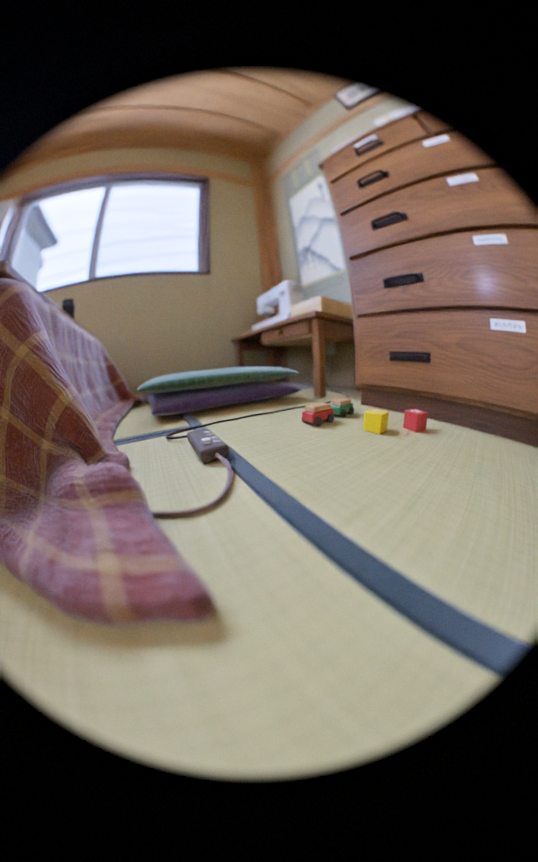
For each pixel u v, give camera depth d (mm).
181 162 746
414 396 457
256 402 772
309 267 1076
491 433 273
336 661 54
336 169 322
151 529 135
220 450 303
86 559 93
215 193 996
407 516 148
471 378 285
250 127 512
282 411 599
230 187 1021
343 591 97
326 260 948
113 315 990
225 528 168
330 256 913
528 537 55
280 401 762
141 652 57
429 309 344
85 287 842
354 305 534
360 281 473
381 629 64
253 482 242
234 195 1065
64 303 486
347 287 896
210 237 1119
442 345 332
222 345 1379
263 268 1359
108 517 138
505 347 194
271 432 420
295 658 60
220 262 1212
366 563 114
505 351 196
